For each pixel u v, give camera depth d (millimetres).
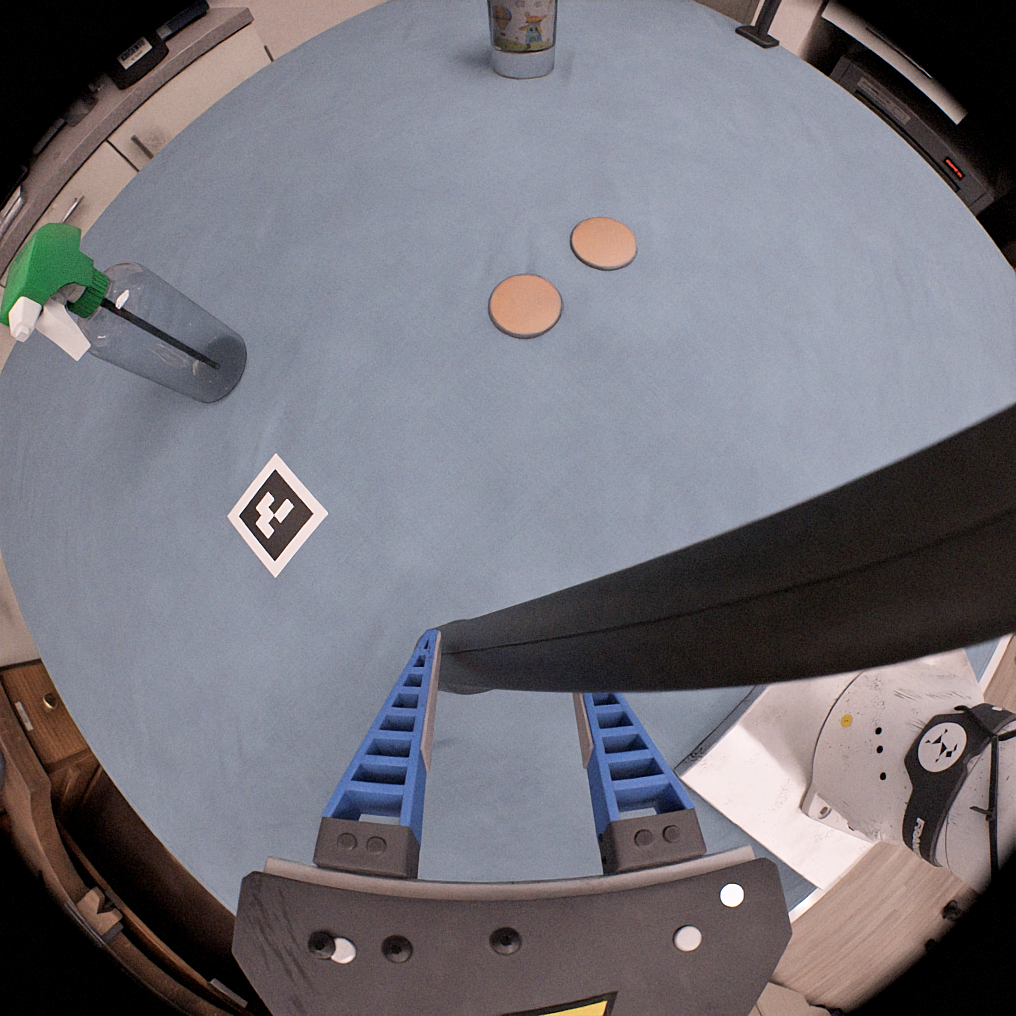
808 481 293
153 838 430
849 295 302
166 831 289
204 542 304
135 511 309
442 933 56
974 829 99
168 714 296
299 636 298
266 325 314
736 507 294
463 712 291
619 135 318
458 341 307
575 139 318
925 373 295
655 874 71
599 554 295
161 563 305
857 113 319
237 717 295
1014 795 85
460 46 335
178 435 311
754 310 303
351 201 320
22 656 358
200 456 309
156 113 349
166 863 426
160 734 295
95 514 311
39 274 103
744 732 268
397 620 296
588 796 284
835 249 305
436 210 316
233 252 321
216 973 405
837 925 964
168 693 298
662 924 56
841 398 296
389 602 297
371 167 322
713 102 320
